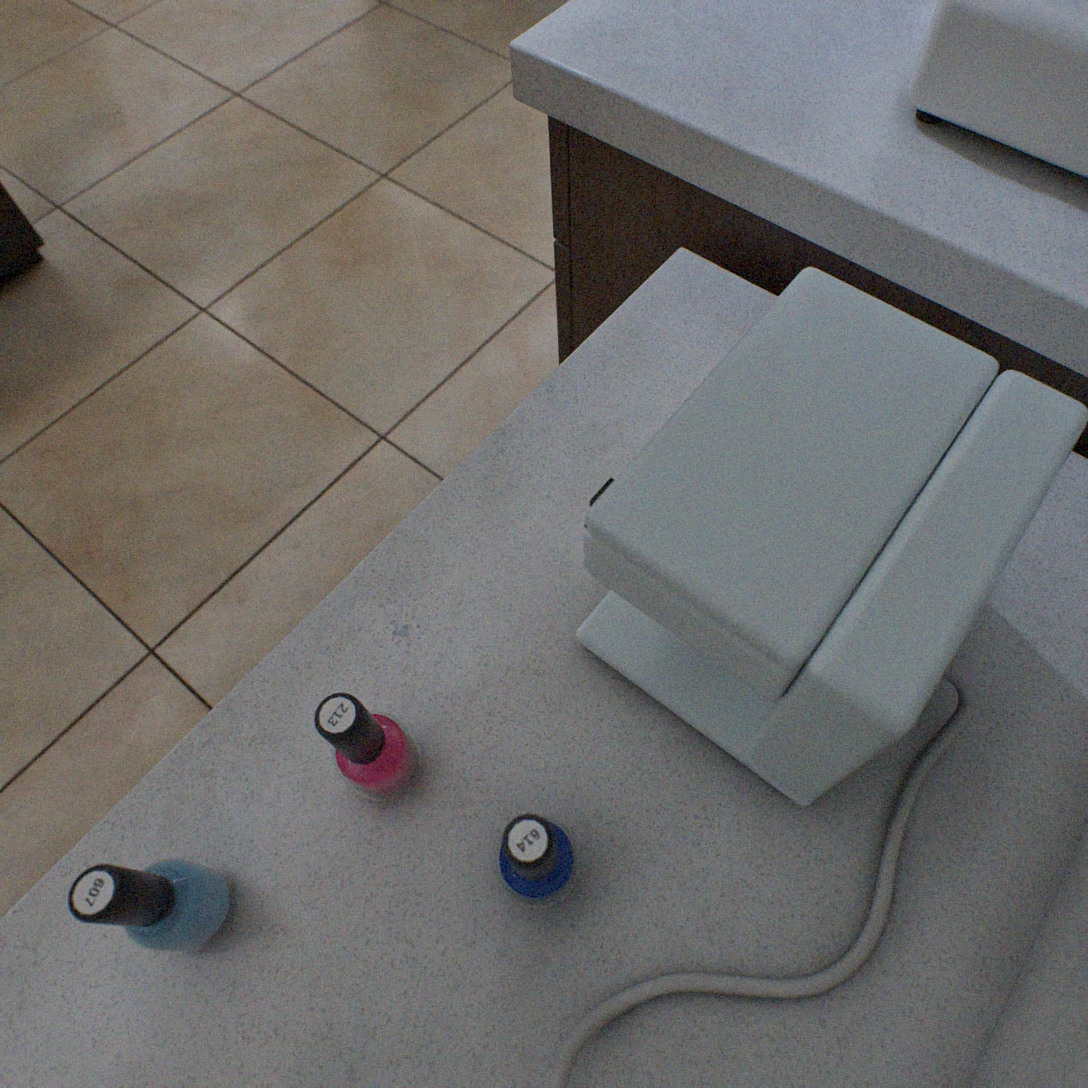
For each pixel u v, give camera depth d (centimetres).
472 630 37.1
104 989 30.2
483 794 33.5
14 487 141.5
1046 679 35.4
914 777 32.8
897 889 31.3
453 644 36.8
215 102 196.3
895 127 43.6
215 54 206.6
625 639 35.3
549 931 30.9
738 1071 28.5
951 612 23.6
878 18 48.9
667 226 52.0
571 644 36.7
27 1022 29.7
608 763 34.0
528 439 42.4
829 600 23.9
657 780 33.6
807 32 48.3
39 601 130.4
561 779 33.7
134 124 192.7
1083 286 37.5
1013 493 25.6
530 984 30.0
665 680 34.3
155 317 161.0
